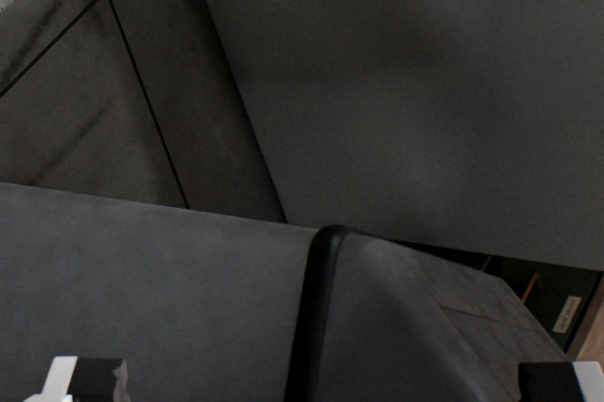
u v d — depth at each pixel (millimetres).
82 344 1434
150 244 1414
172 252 1396
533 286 2329
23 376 1469
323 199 2352
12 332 1493
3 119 1862
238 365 1318
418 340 1217
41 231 1505
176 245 1395
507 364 1269
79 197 1498
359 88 2147
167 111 2153
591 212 2039
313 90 2205
